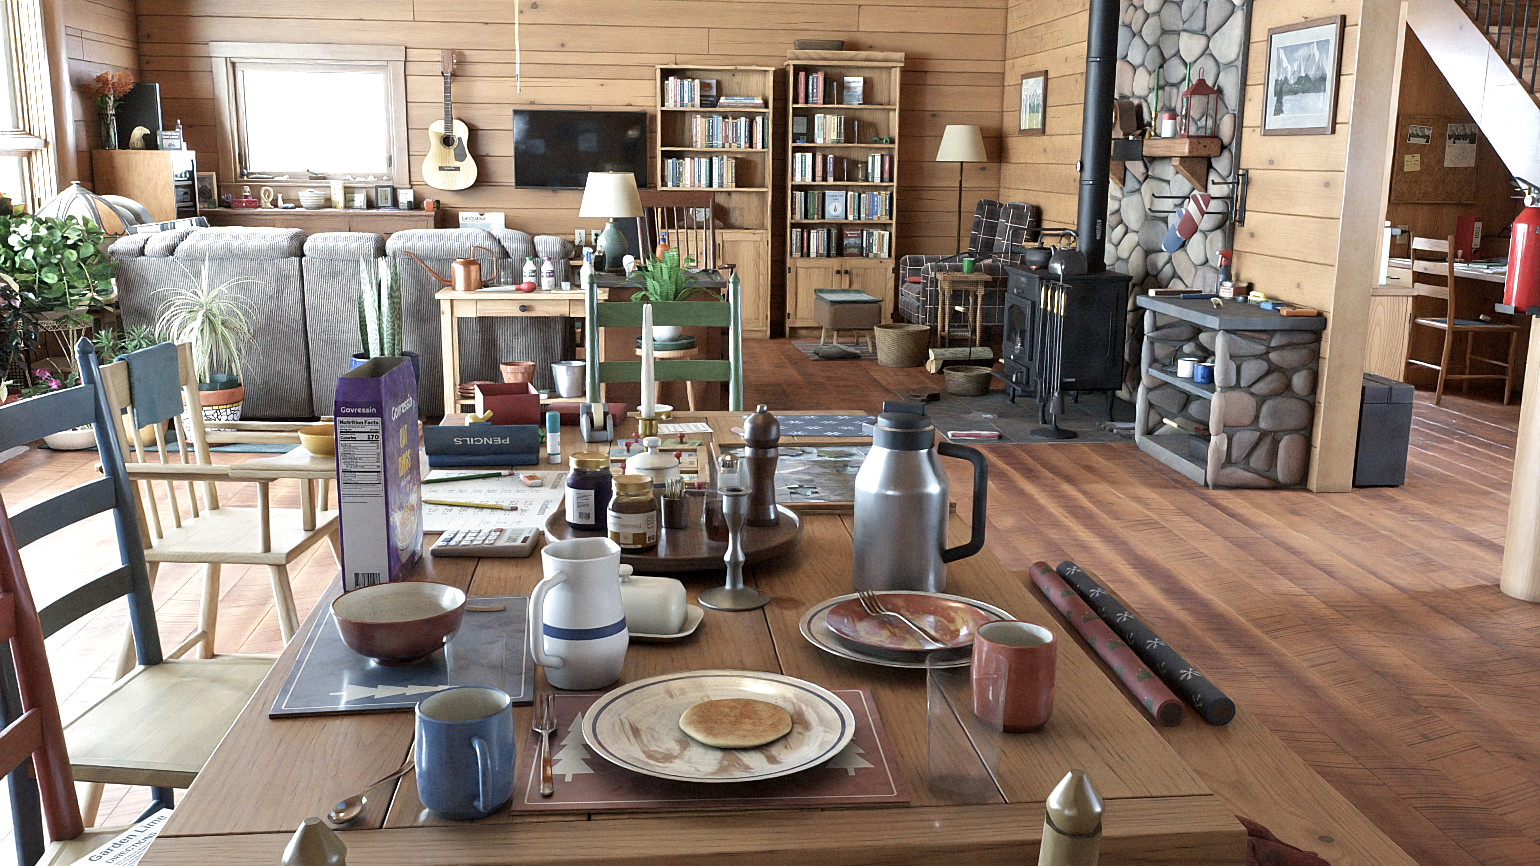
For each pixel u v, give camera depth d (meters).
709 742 1.304
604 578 1.459
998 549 4.703
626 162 9.844
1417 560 4.637
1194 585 4.334
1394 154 8.327
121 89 8.567
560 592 1.455
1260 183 6.032
